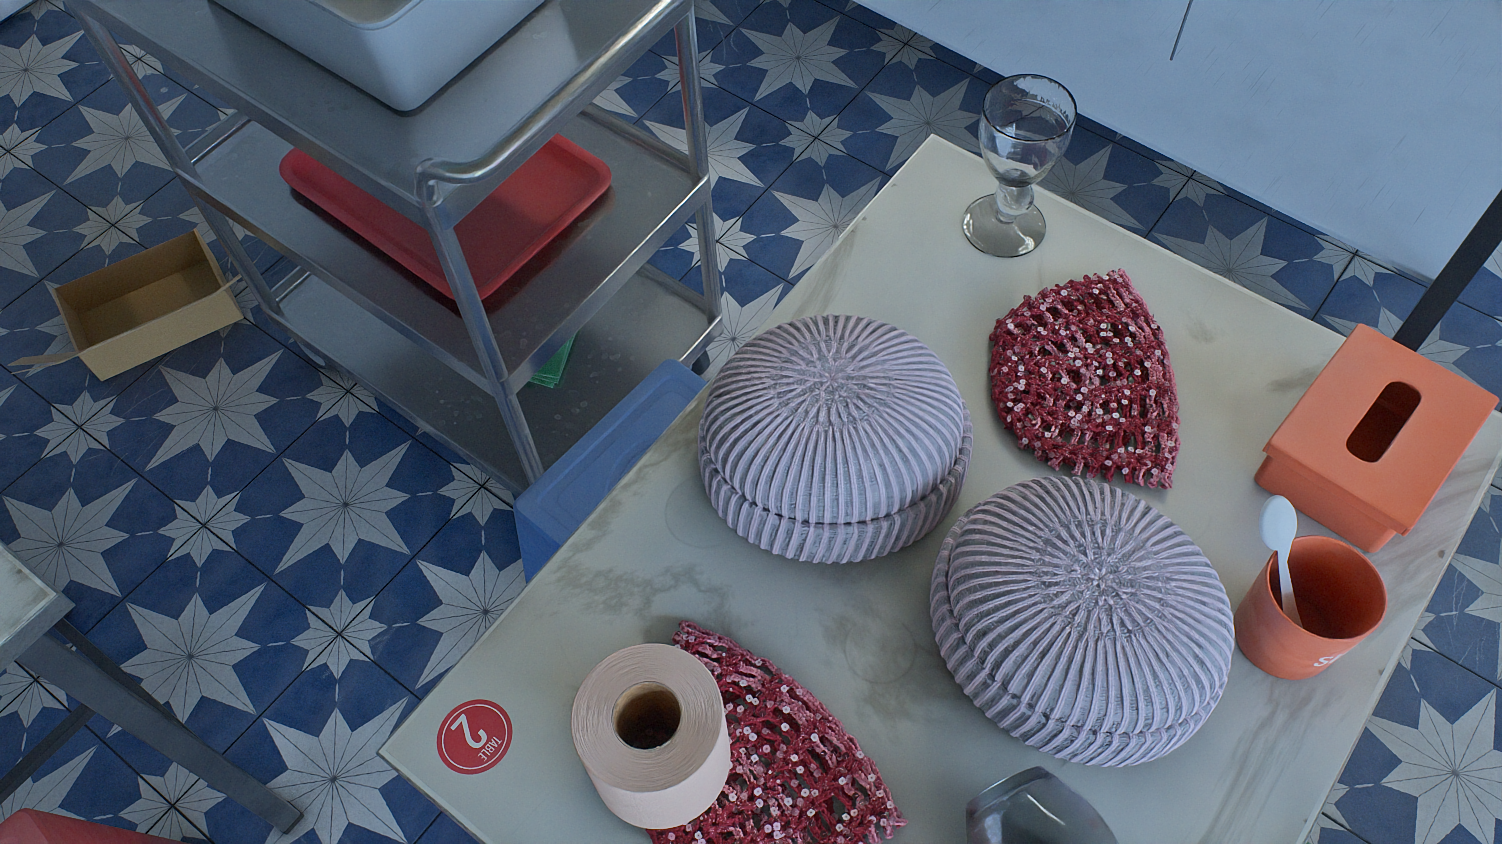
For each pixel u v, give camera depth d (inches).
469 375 58.30
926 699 38.27
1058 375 44.28
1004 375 43.61
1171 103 78.24
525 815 36.86
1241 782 36.70
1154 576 34.45
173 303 83.90
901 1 83.98
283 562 73.67
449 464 76.81
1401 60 79.41
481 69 51.66
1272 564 37.47
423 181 45.12
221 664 70.49
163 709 63.11
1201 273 46.42
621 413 57.49
